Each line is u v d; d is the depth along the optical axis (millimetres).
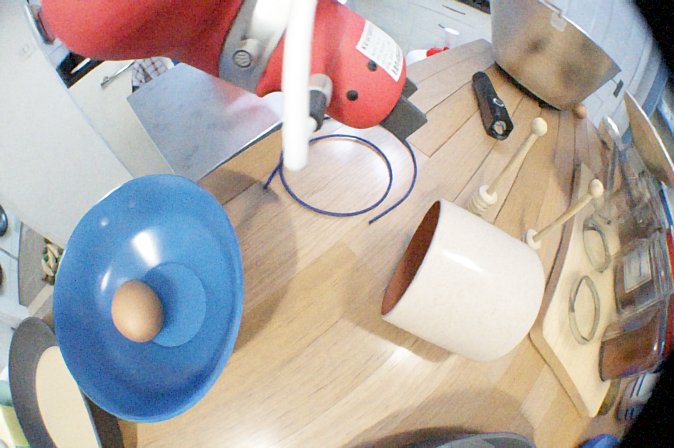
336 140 241
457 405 114
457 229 100
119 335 138
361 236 188
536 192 193
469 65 332
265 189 217
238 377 141
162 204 167
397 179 212
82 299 131
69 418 99
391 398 126
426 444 91
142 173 1257
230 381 140
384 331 151
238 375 142
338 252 183
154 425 117
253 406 130
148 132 343
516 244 96
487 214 187
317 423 122
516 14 183
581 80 158
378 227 191
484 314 86
